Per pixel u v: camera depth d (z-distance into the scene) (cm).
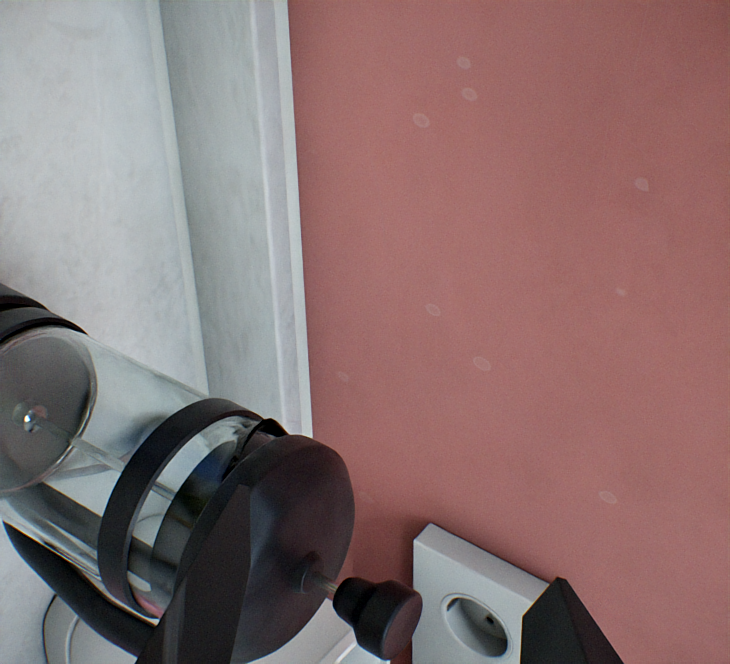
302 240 56.7
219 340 62.1
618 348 48.2
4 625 58.7
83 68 50.0
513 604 58.4
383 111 49.4
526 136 45.6
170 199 57.5
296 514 38.8
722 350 45.1
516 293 50.0
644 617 55.6
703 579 51.9
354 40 48.4
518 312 50.5
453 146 48.0
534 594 57.9
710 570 51.4
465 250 50.6
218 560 13.5
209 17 50.3
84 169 52.1
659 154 42.4
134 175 54.8
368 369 58.7
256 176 53.6
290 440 40.1
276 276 56.8
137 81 52.9
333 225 54.8
